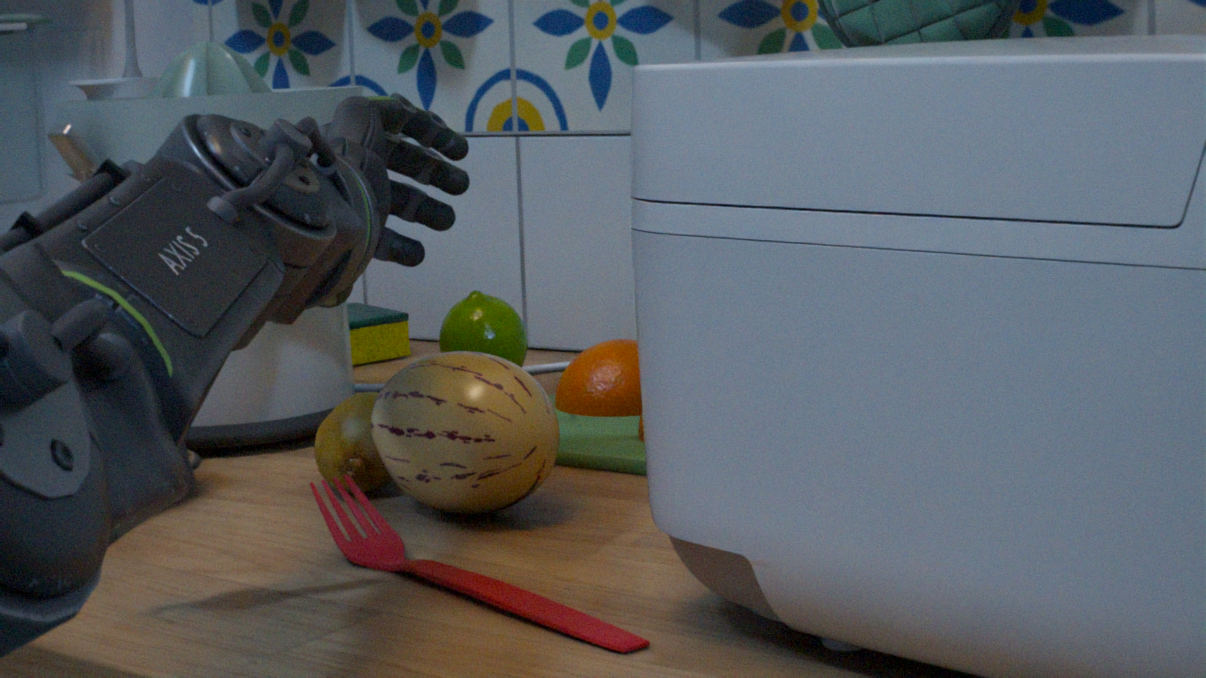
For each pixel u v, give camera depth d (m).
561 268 1.251
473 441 0.777
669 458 0.615
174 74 0.971
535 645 0.630
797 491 0.572
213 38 1.411
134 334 0.427
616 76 1.203
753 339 0.575
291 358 0.962
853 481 0.554
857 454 0.551
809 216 0.551
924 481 0.534
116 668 0.621
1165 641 0.485
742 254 0.573
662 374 0.611
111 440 0.396
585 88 1.218
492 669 0.606
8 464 0.313
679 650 0.619
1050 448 0.501
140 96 1.053
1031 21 1.036
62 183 1.558
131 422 0.409
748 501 0.588
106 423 0.398
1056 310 0.492
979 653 0.536
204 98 0.911
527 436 0.781
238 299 0.518
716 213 0.579
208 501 0.856
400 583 0.711
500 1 1.248
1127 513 0.487
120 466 0.393
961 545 0.528
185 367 0.448
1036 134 0.491
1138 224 0.472
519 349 1.105
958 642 0.540
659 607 0.669
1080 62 0.480
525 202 1.261
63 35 1.533
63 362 0.330
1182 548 0.476
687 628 0.643
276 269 0.562
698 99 0.582
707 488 0.602
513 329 1.102
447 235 1.305
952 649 0.544
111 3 1.492
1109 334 0.482
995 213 0.503
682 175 0.590
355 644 0.636
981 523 0.521
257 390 0.952
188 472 0.428
